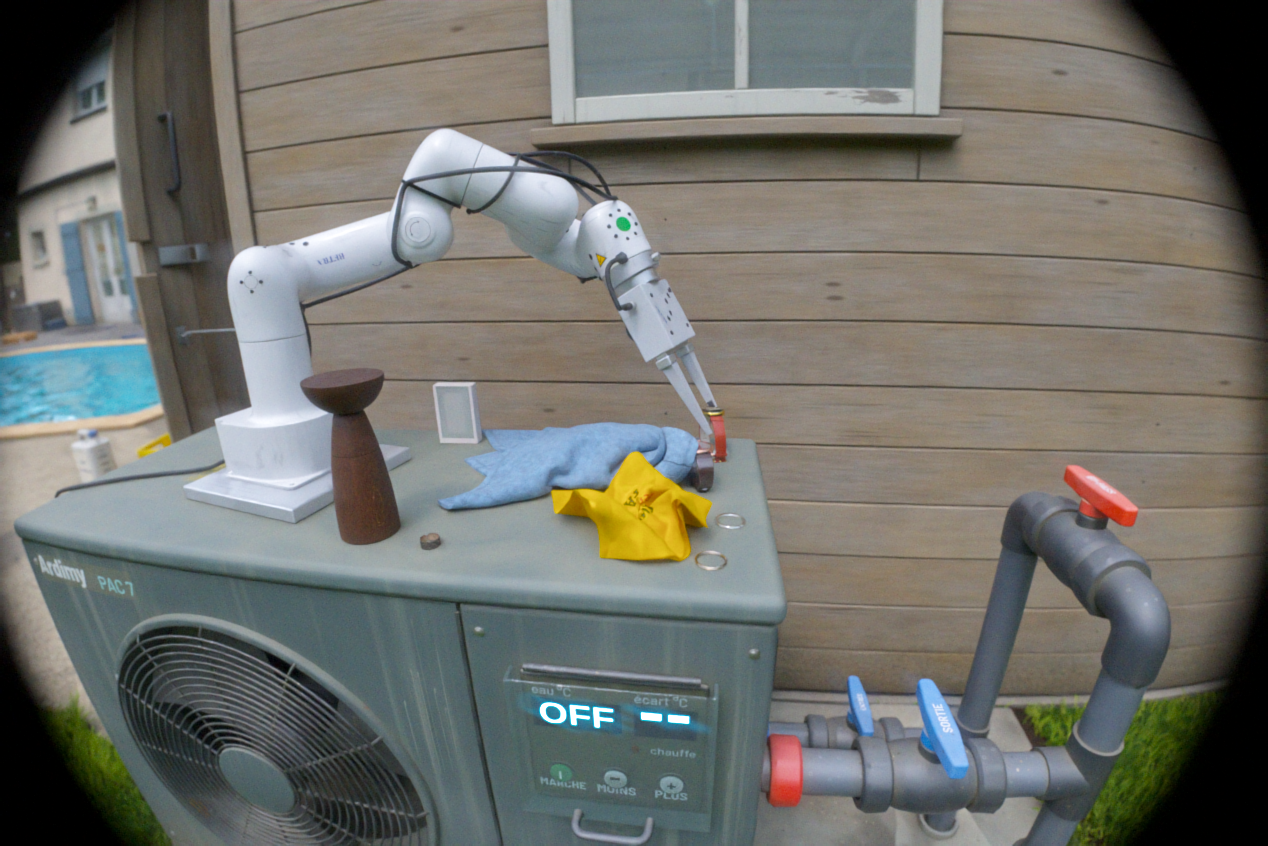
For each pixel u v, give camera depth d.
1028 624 1.146
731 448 0.807
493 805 0.612
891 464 1.083
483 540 0.575
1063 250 0.914
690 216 0.994
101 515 0.630
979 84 0.856
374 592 0.529
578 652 0.521
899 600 1.173
